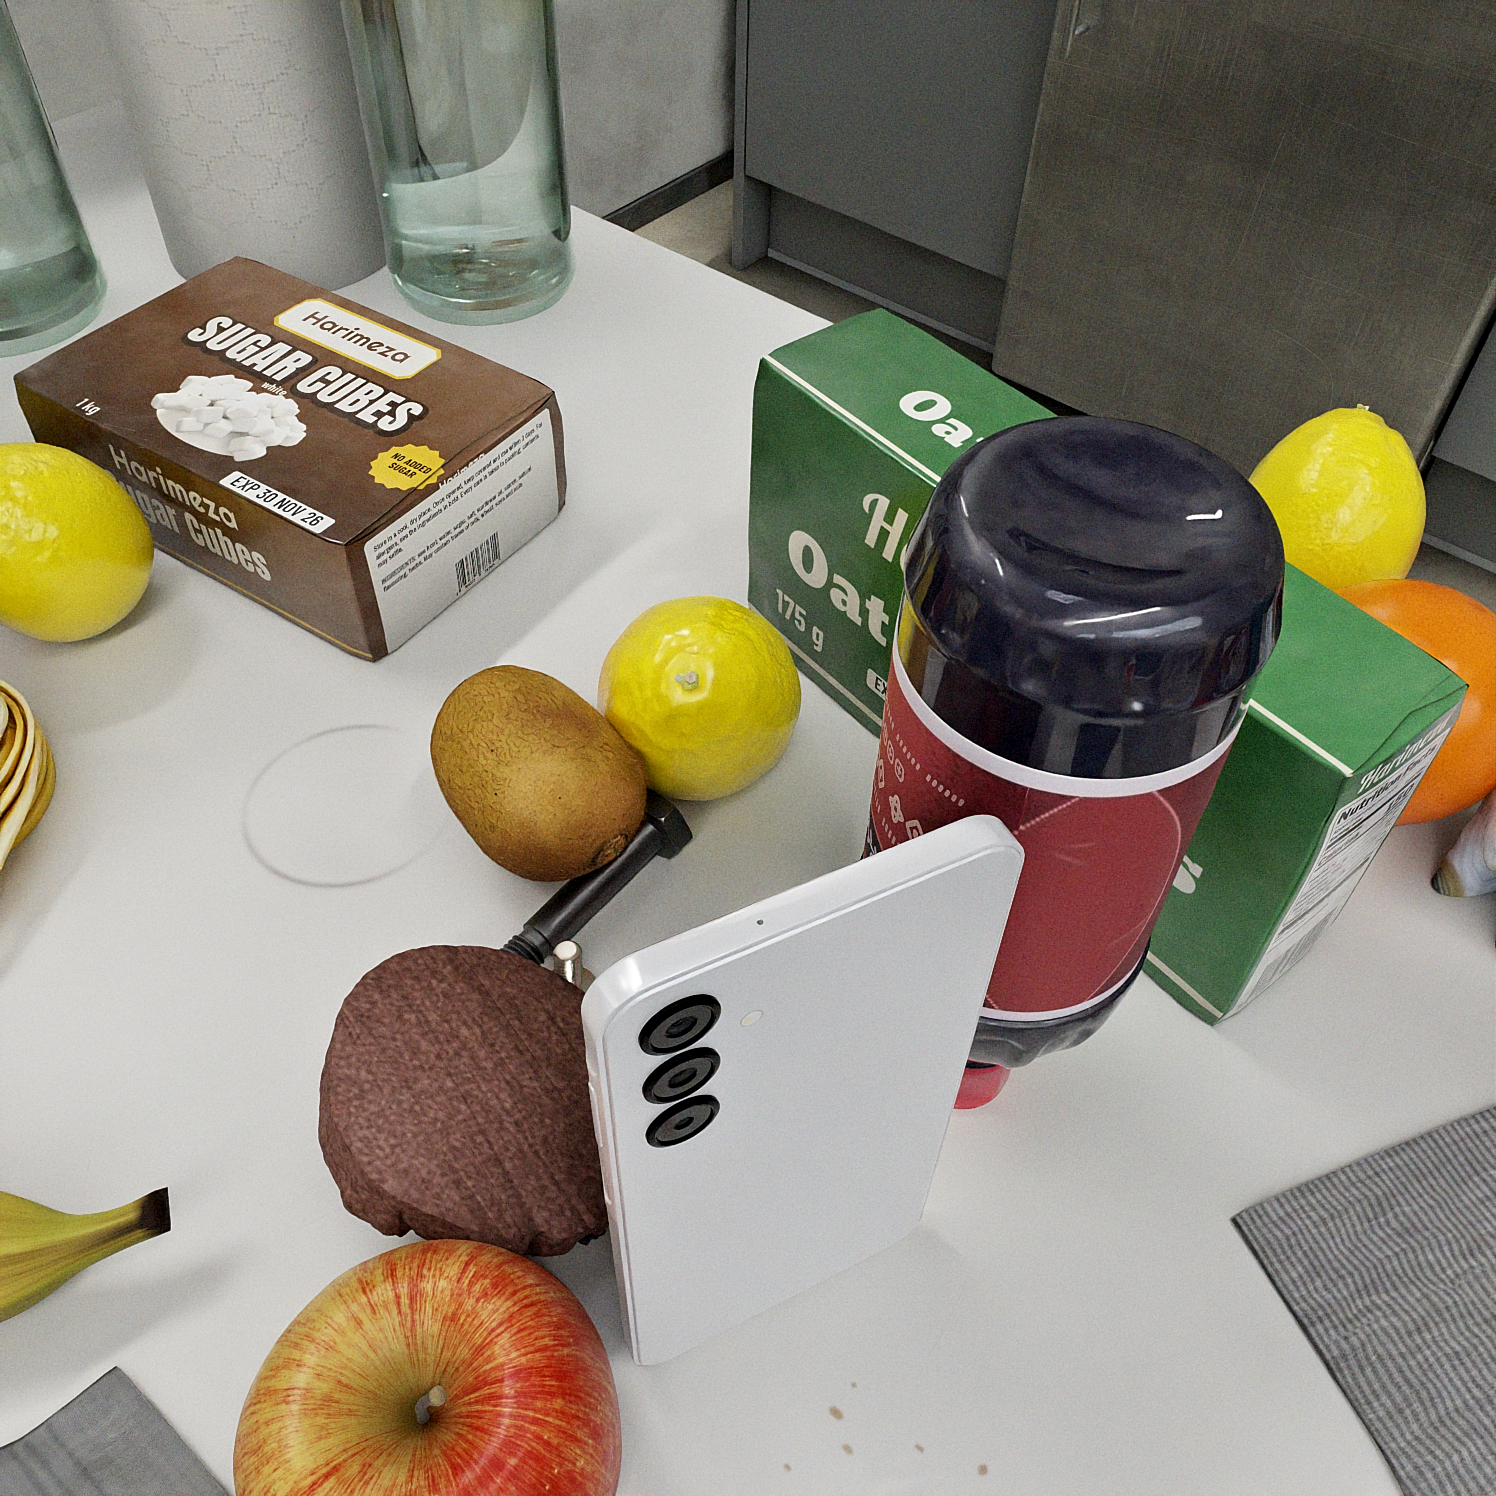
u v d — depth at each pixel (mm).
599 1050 206
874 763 448
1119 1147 361
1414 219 1388
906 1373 321
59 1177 348
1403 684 324
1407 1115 369
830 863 421
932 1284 336
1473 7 1251
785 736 402
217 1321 326
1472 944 406
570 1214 312
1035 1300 334
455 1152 310
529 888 412
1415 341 1458
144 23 541
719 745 385
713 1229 277
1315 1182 352
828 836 428
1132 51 1475
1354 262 1452
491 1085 328
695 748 384
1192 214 1536
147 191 694
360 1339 263
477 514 482
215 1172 350
